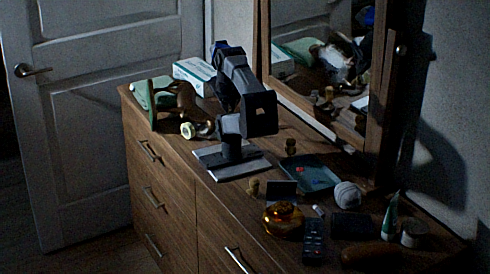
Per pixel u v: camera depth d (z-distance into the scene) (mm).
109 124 2663
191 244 2079
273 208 1601
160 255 2338
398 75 1688
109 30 2462
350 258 1475
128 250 2828
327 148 1995
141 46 2578
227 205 1714
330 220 1662
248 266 1692
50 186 2625
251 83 1614
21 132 2433
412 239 1543
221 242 1826
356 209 1707
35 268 2690
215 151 1945
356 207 1699
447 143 1582
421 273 1493
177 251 2243
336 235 1592
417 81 1626
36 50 2317
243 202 1728
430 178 1674
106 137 2684
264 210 1634
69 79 2467
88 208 2794
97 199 2801
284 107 2285
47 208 2665
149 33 2571
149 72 2661
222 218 1771
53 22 2308
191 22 2664
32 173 2546
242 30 2423
